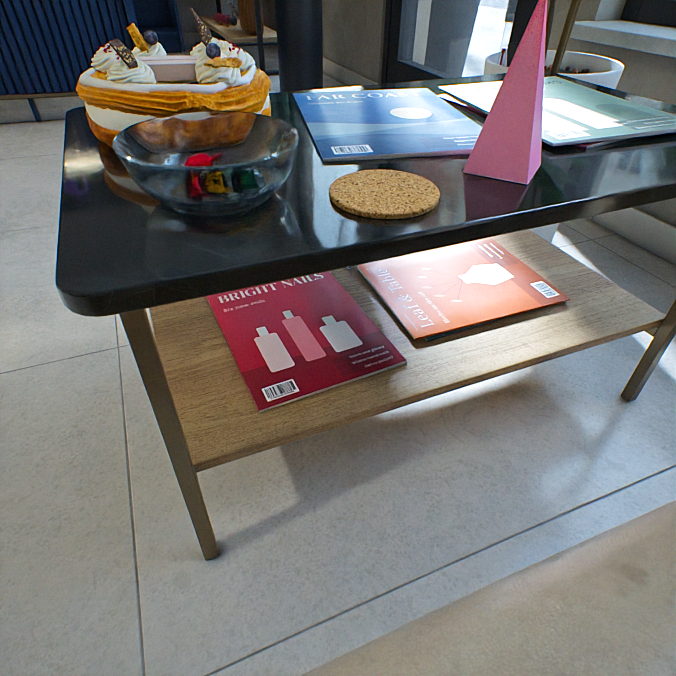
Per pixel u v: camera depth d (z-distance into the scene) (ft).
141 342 1.228
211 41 1.894
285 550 2.016
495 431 2.528
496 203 1.387
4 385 2.739
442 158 1.676
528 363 2.158
